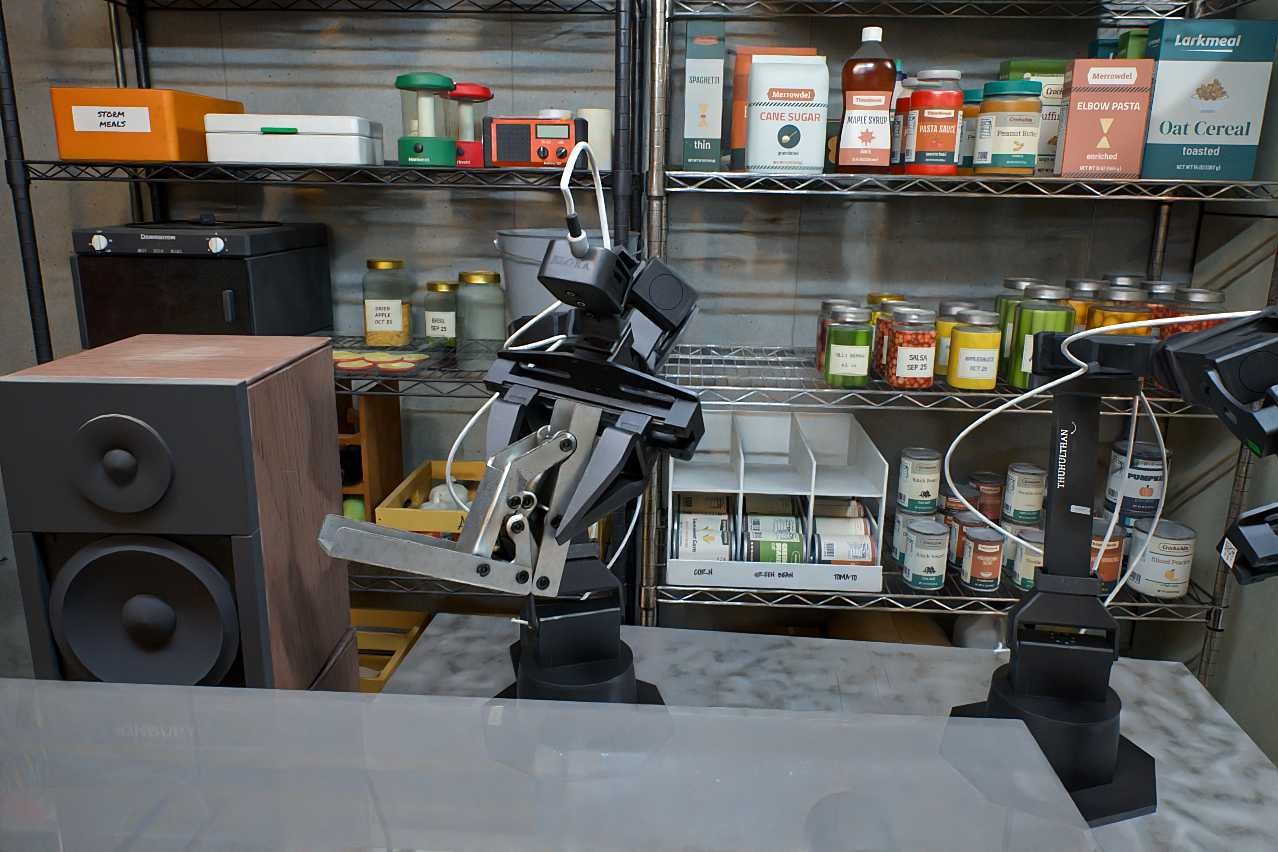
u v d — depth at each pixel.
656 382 0.587
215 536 0.479
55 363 0.494
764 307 2.017
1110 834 0.864
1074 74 1.500
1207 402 0.598
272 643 0.502
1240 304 1.755
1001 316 1.747
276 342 0.567
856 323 1.713
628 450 0.564
